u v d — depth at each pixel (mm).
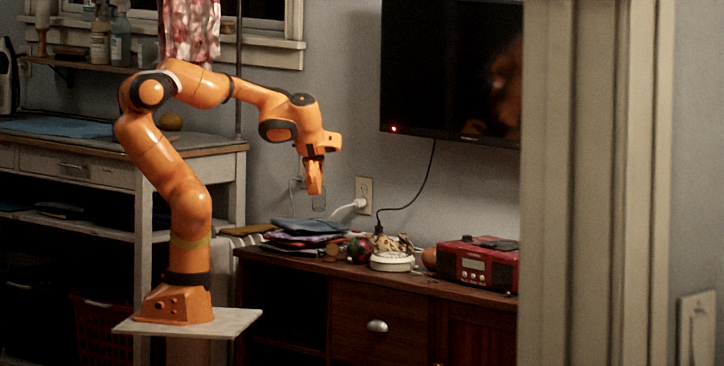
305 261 6060
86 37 7379
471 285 5746
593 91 2297
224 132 6921
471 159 6181
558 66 2315
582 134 2309
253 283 6291
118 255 7318
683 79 2379
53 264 7349
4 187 7421
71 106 7470
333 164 6577
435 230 6290
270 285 6345
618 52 2279
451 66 6067
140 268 6507
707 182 2427
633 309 2310
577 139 2314
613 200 2293
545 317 2340
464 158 6200
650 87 2311
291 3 6664
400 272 5916
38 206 6926
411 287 5765
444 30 6081
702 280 2430
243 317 5778
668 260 2377
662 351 2346
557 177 2322
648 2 2300
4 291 7065
